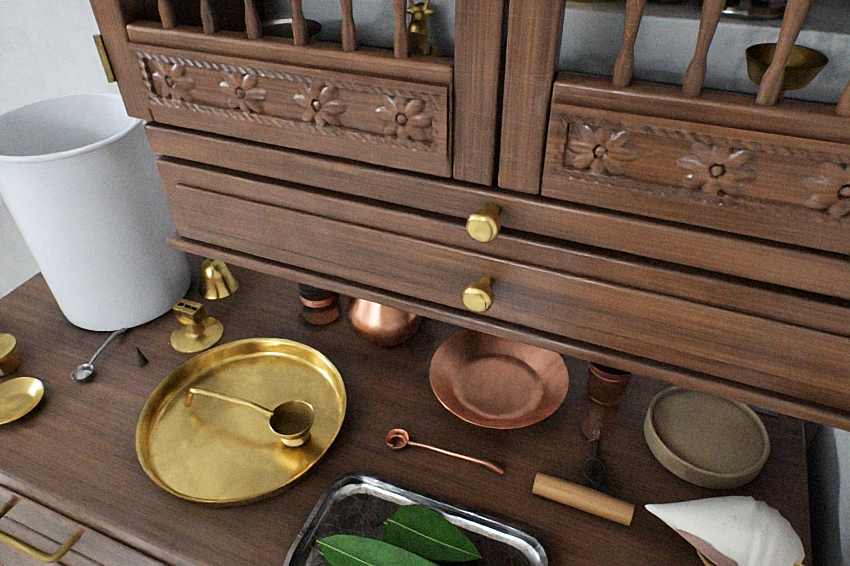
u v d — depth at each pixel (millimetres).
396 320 786
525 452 703
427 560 585
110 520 650
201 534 635
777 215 335
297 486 676
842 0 496
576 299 423
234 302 919
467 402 759
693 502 573
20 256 1326
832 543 645
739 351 396
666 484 668
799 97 466
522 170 385
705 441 683
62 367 823
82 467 700
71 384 798
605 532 627
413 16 515
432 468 690
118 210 776
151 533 637
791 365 387
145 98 473
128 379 803
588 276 413
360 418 746
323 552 587
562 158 365
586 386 777
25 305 924
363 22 571
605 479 674
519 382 782
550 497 647
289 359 824
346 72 393
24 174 711
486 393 770
